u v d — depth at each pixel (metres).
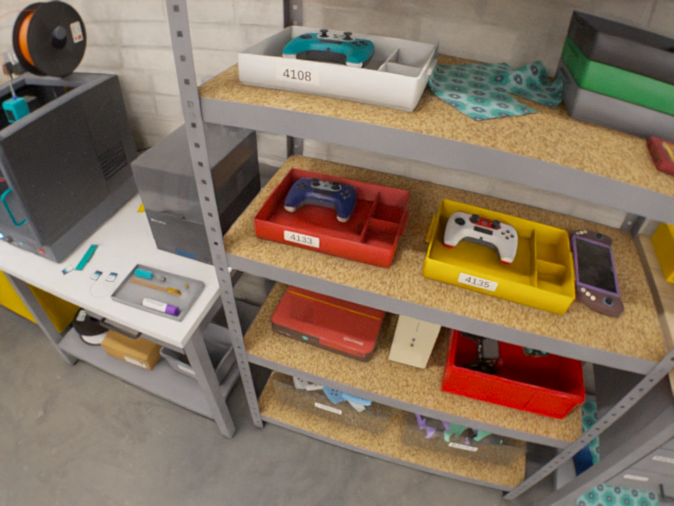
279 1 0.901
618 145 0.572
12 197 1.101
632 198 0.492
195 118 0.644
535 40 0.778
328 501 1.258
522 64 0.821
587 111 0.615
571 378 0.972
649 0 0.637
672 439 0.683
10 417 1.362
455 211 0.938
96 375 1.557
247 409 1.502
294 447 1.399
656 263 0.870
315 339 1.099
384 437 1.323
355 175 1.090
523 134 0.567
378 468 1.349
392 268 0.832
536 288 0.726
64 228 0.982
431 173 1.072
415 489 1.292
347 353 1.088
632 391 0.721
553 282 0.805
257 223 0.852
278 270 0.827
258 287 1.644
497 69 0.798
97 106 0.987
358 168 1.117
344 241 0.810
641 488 0.848
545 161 0.508
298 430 1.354
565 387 0.992
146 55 1.107
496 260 0.850
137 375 1.396
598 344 0.693
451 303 0.766
